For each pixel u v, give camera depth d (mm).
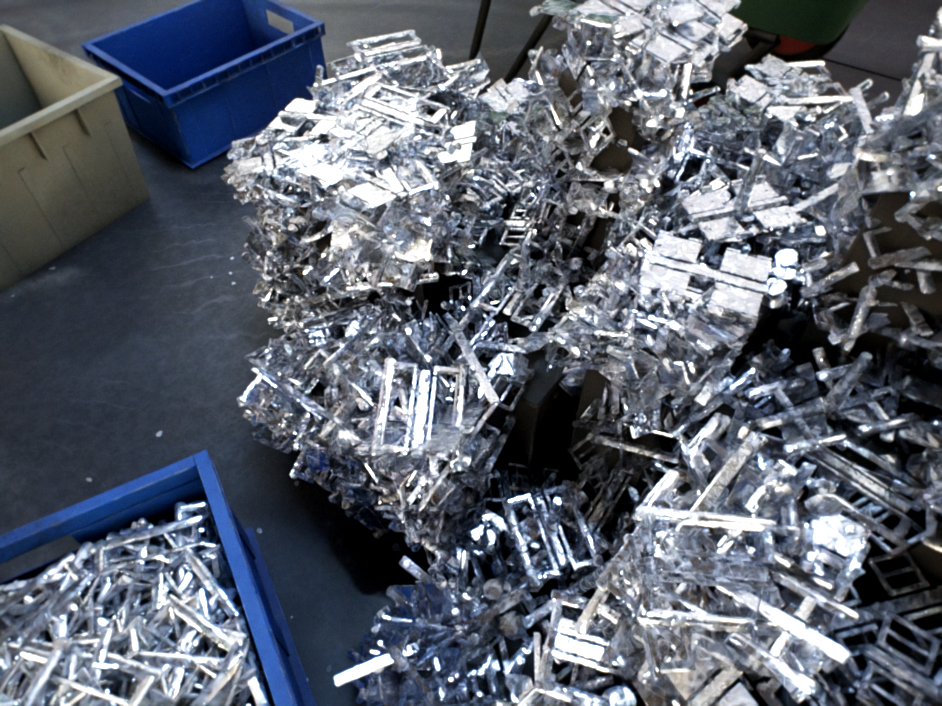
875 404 637
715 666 540
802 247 777
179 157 1438
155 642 654
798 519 600
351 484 811
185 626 674
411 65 1046
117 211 1322
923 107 540
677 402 657
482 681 724
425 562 888
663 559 529
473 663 731
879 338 700
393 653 671
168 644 653
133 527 744
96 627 687
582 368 711
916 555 624
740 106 867
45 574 701
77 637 638
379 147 766
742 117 825
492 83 1608
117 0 1924
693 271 666
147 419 1034
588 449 838
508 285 871
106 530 747
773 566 571
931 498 547
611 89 668
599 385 756
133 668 624
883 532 565
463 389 708
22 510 941
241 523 925
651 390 668
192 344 1127
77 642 637
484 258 889
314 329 893
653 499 554
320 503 943
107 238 1295
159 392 1066
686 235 795
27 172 1141
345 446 715
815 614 541
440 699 706
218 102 1398
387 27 1827
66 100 1134
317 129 914
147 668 624
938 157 548
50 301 1191
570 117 749
